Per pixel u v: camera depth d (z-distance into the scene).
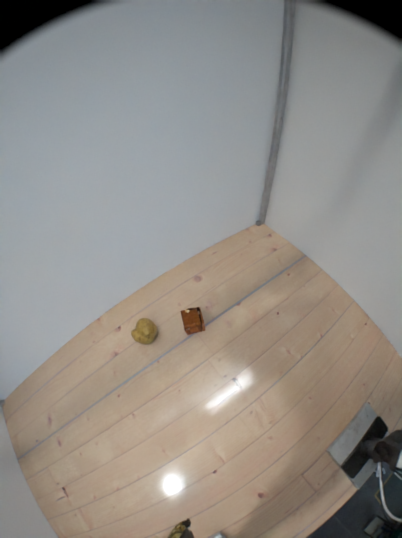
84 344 0.558
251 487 0.380
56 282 0.387
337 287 0.598
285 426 0.439
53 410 0.471
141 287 0.630
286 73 0.178
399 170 0.200
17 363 0.442
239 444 0.430
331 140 0.280
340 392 0.460
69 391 0.497
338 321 0.546
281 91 0.235
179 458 0.421
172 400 0.483
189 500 0.372
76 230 0.331
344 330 0.533
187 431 0.450
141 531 0.325
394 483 0.807
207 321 0.568
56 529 0.288
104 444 0.435
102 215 0.347
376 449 0.292
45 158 0.171
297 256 0.658
